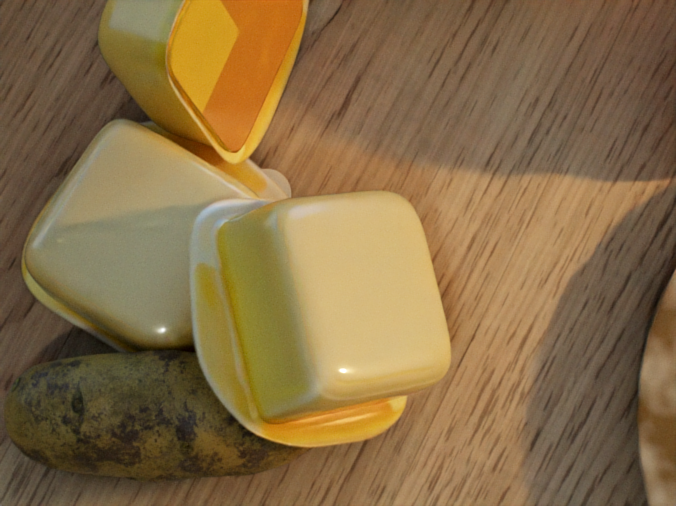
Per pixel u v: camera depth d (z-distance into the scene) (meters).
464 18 0.550
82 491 0.510
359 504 0.508
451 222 0.532
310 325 0.457
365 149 0.538
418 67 0.545
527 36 0.548
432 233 0.531
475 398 0.517
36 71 0.546
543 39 0.548
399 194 0.534
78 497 0.509
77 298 0.493
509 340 0.521
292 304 0.458
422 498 0.509
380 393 0.470
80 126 0.541
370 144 0.539
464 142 0.539
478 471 0.511
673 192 0.534
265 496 0.509
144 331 0.488
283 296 0.460
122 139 0.502
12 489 0.510
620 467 0.511
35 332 0.523
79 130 0.541
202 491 0.510
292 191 0.535
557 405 0.516
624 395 0.517
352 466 0.511
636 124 0.540
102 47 0.487
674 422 0.500
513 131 0.539
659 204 0.533
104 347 0.522
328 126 0.540
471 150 0.538
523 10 0.551
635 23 0.549
